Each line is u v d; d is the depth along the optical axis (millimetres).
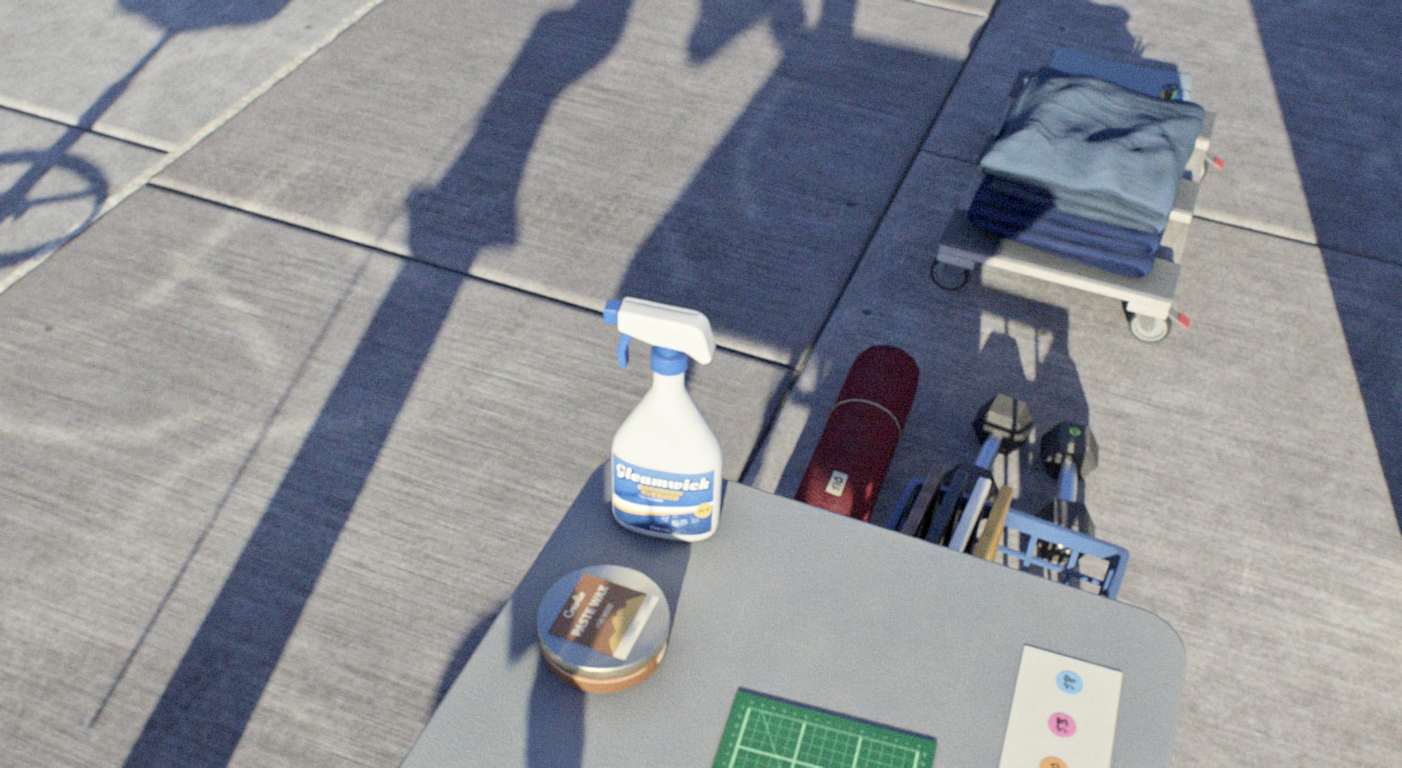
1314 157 3325
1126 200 2561
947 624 1279
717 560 1324
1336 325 2837
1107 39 3730
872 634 1266
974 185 2927
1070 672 1242
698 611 1277
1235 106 3491
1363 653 2203
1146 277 2661
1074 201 2593
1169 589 2284
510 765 1147
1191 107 2754
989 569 1331
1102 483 2462
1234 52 3708
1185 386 2671
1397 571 2338
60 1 3617
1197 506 2430
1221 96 3526
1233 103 3502
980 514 1978
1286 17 3878
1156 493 2450
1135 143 2623
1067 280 2672
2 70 3344
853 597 1298
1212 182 3220
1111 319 2817
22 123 3174
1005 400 2482
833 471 2266
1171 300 2612
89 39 3476
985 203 2697
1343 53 3732
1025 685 1230
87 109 3231
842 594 1300
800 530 1358
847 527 1364
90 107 3238
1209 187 3204
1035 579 1325
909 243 2982
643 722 1184
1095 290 2663
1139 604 2257
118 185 3007
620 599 1234
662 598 1238
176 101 3275
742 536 1348
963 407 2596
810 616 1278
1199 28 3803
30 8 3581
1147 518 2403
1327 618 2254
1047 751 1180
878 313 2796
